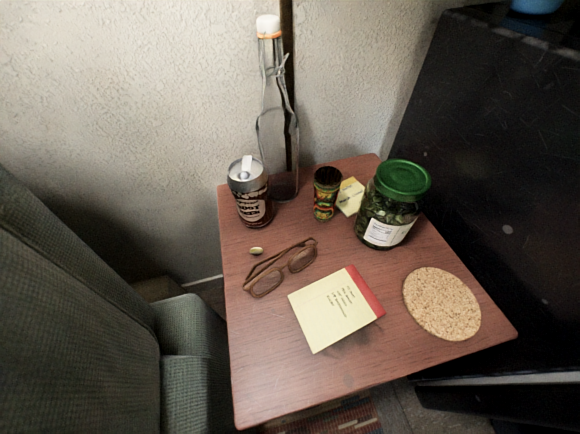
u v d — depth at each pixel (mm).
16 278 130
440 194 416
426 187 286
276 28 254
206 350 345
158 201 534
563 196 250
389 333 307
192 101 387
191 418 246
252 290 325
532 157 269
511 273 323
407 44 403
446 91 359
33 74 311
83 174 438
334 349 298
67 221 513
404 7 359
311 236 373
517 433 635
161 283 746
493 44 282
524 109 266
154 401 220
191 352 322
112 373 180
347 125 503
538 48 243
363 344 300
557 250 265
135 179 474
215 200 577
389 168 312
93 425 148
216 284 918
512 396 363
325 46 373
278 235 411
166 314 351
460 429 654
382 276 355
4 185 180
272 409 265
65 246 222
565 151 240
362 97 460
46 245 203
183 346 323
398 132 490
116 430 165
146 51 322
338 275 350
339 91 438
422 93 405
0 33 276
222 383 377
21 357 119
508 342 350
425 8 367
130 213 541
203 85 373
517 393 354
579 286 253
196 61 346
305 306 325
